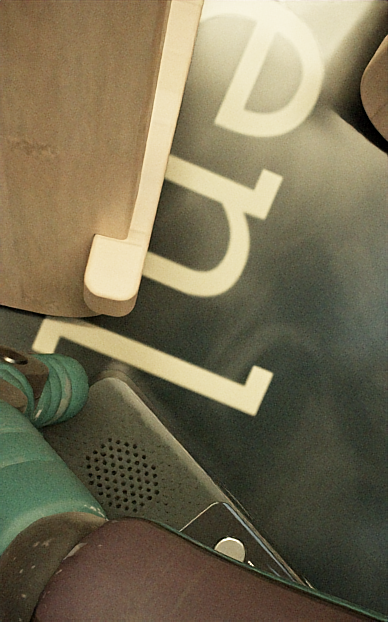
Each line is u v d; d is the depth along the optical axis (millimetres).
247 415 200
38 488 95
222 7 191
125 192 132
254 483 201
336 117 194
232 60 192
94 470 188
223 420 199
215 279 196
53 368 147
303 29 192
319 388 200
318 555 203
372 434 201
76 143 121
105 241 148
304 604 80
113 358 197
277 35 192
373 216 196
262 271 197
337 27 192
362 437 201
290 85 193
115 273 146
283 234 196
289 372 199
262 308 197
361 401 200
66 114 115
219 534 190
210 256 196
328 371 199
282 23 192
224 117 193
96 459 189
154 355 197
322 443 201
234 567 84
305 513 202
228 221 195
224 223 195
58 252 158
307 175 195
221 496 190
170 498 189
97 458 188
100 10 94
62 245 155
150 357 197
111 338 197
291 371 199
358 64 193
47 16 97
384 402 201
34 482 96
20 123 119
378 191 196
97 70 105
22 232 153
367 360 199
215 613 78
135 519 88
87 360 197
